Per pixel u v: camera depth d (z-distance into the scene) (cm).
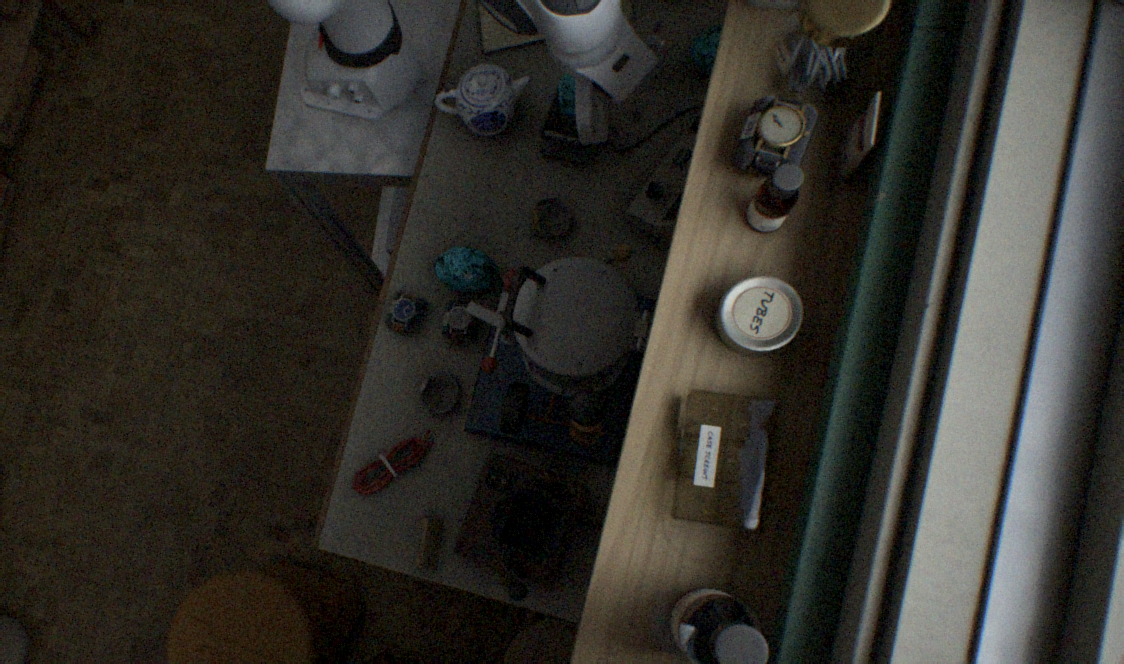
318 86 133.2
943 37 57.5
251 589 170.0
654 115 118.1
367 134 134.5
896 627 47.5
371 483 117.3
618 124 119.0
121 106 242.4
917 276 54.0
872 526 51.1
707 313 65.2
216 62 238.0
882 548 49.6
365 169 133.6
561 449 110.7
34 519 227.4
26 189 244.8
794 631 53.7
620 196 117.3
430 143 124.6
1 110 227.6
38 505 227.8
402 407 119.1
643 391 65.3
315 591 186.7
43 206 242.6
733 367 64.2
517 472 108.3
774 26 67.7
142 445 224.1
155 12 245.0
